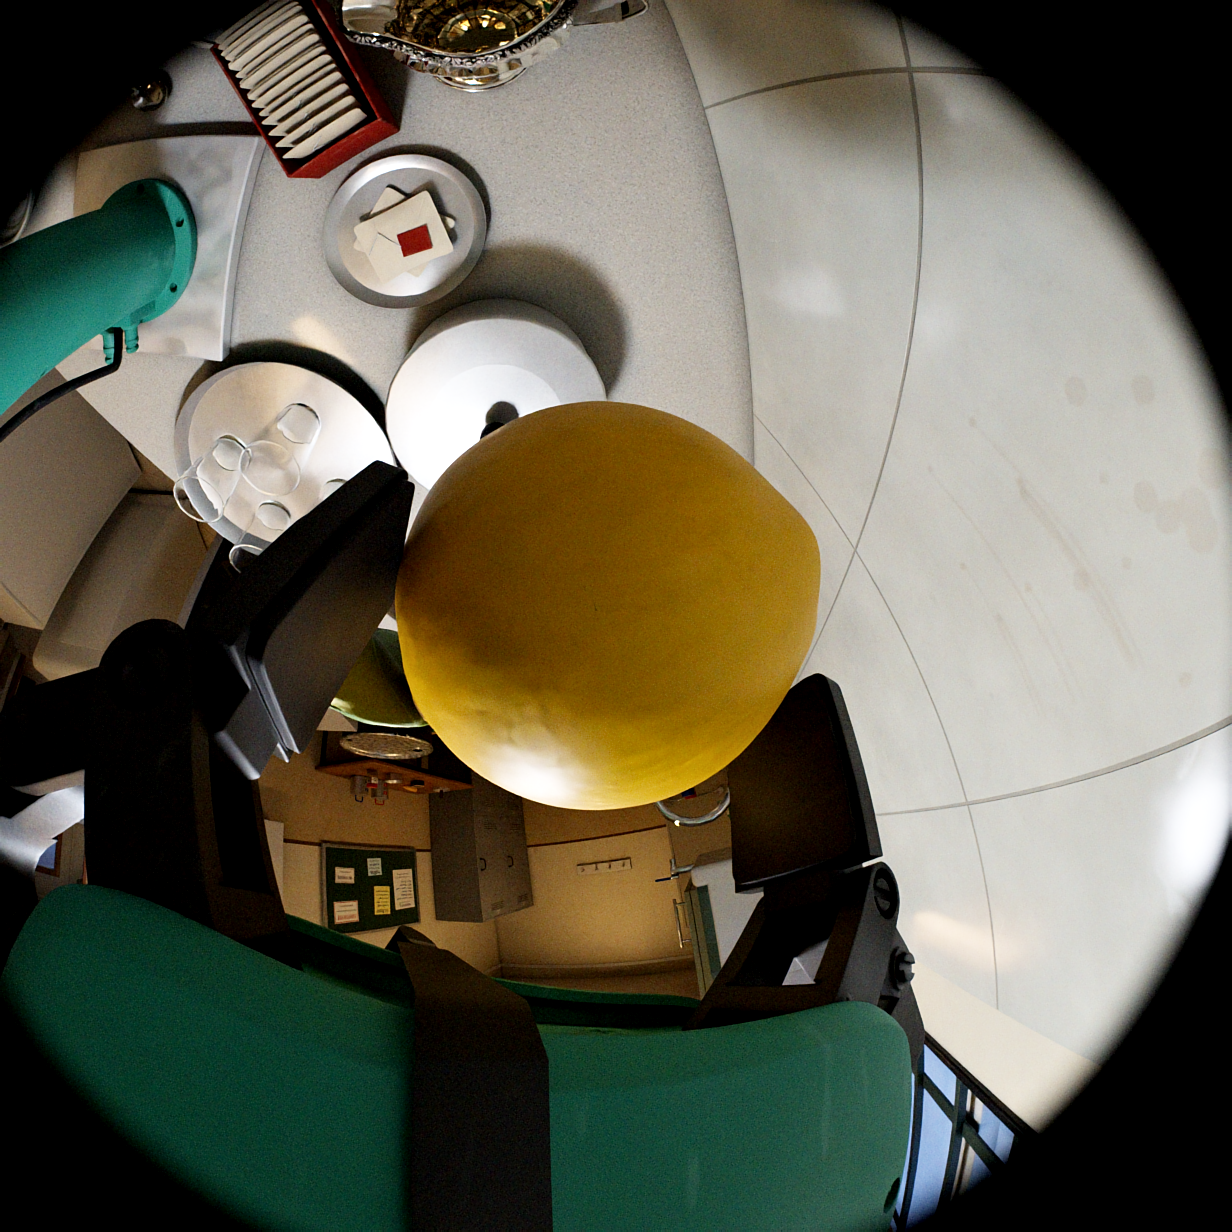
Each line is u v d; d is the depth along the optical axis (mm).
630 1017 50
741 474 54
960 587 143
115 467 771
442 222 180
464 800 2896
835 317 159
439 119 114
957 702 159
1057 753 80
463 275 218
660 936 2647
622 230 206
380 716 88
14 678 1332
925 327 100
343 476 359
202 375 219
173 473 286
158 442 249
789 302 195
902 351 123
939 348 98
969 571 133
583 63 86
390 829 2463
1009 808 110
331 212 149
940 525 147
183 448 261
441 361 228
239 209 114
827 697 68
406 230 174
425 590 55
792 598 54
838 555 286
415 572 58
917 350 112
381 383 289
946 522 142
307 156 97
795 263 162
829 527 287
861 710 305
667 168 160
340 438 322
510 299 246
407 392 243
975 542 123
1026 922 76
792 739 70
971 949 115
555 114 123
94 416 592
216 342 192
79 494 619
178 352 181
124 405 197
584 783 54
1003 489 96
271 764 1754
